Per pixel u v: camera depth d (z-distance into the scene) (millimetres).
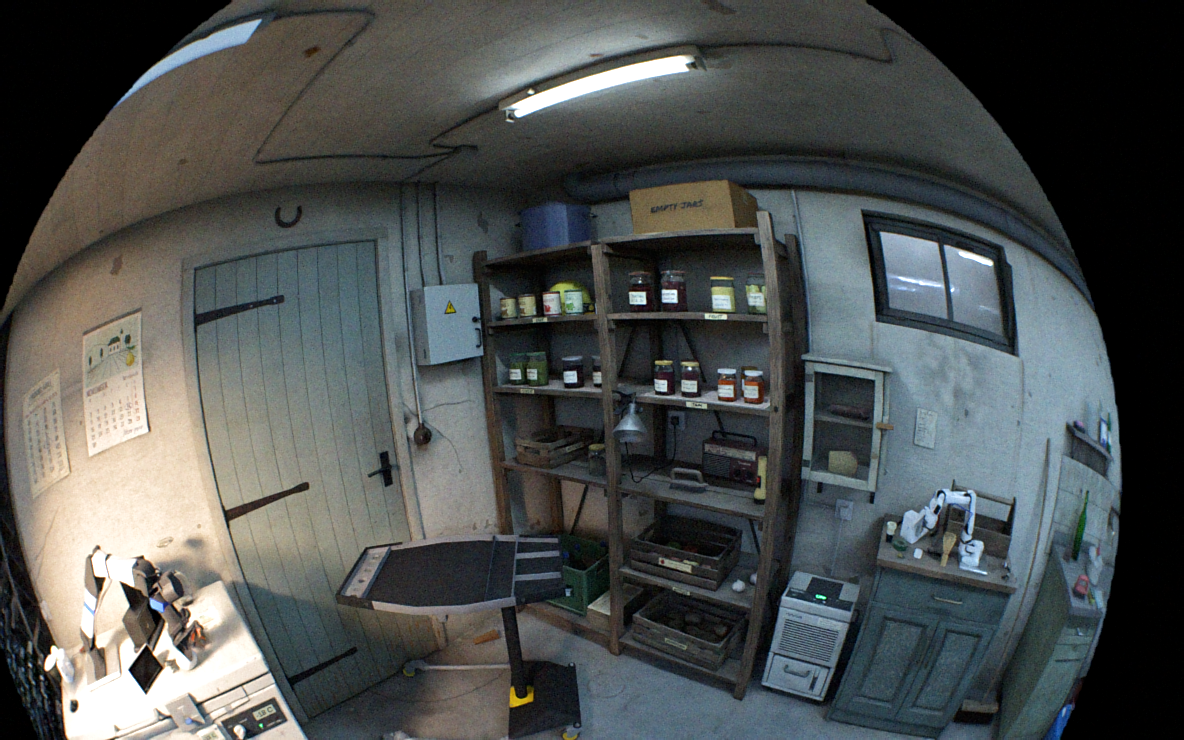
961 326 1183
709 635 2157
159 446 1225
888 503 1594
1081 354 460
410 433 2105
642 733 1760
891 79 389
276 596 1693
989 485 1191
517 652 1824
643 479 2034
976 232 865
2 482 400
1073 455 676
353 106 877
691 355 2057
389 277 1845
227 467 1475
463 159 1518
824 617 1577
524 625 2596
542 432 2466
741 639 2074
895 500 1566
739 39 554
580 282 2318
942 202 887
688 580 1911
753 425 1958
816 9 242
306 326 1629
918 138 663
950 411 1283
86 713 510
